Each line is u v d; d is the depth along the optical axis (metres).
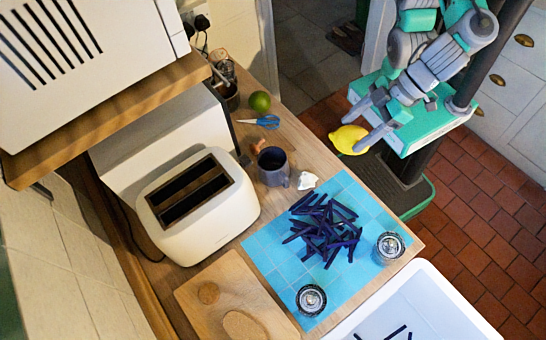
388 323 0.905
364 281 0.749
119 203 0.909
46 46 0.406
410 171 1.460
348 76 2.344
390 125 0.660
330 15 2.753
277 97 1.659
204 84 0.774
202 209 0.674
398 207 1.525
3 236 0.395
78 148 0.513
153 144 0.688
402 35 0.802
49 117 0.478
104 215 0.831
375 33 1.965
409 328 0.891
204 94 0.748
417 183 1.579
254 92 0.997
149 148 0.688
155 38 0.502
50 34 0.398
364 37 2.495
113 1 0.421
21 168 0.483
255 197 0.778
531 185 1.779
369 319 0.916
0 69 0.389
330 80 2.337
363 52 2.323
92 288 0.543
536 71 1.433
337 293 0.741
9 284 0.350
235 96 0.989
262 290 0.740
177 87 0.558
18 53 0.389
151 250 0.834
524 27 1.372
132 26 0.464
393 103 0.641
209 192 0.738
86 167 0.919
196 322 0.713
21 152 0.500
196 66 0.564
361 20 2.536
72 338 0.397
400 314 0.914
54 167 0.507
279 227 0.839
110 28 0.445
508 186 1.792
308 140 0.972
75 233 0.622
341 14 2.750
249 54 1.339
